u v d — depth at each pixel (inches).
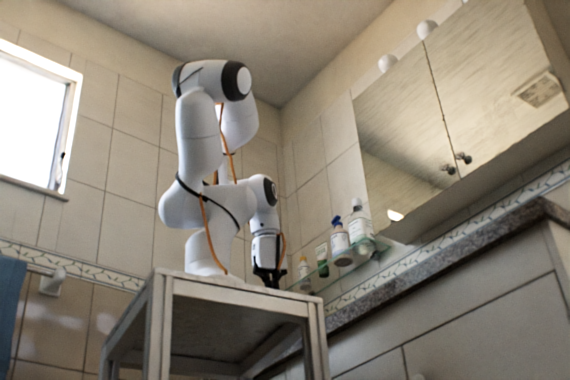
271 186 75.96
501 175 77.70
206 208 66.26
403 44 104.41
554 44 76.75
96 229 89.11
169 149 105.44
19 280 74.74
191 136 64.06
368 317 59.97
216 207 65.84
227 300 53.51
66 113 98.48
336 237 95.77
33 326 76.86
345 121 110.51
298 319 56.60
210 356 65.84
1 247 79.24
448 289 53.49
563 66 74.44
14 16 99.50
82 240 86.86
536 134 71.92
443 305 53.38
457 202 81.77
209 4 109.22
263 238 77.43
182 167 65.82
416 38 102.22
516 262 49.08
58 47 101.48
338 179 106.84
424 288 55.62
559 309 45.07
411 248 88.46
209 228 64.26
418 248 87.36
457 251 52.86
